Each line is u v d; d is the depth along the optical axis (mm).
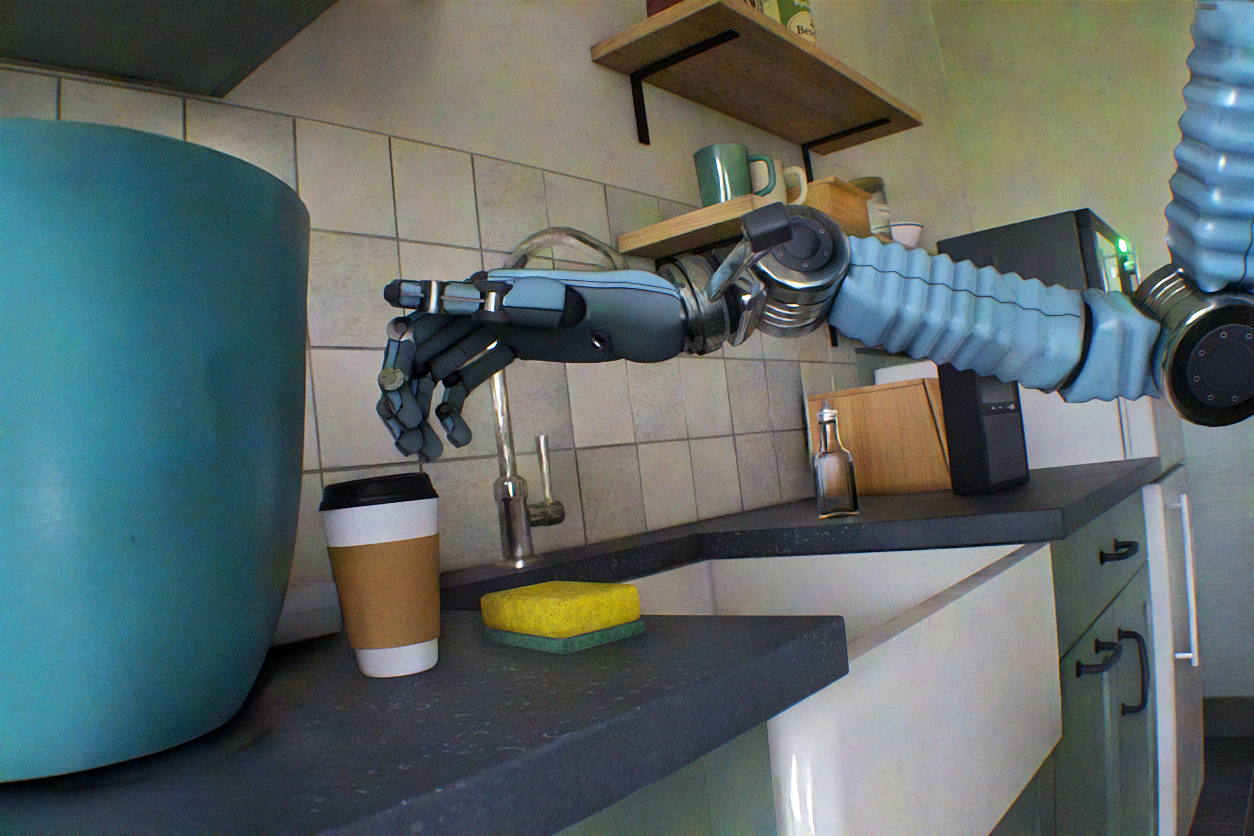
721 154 1272
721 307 552
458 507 1082
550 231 990
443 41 1149
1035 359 554
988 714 722
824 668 479
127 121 808
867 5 2352
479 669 475
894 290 551
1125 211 2461
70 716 299
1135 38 2380
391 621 469
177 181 314
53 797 292
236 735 374
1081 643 1084
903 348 586
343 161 1003
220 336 336
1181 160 509
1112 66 2437
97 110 784
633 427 1353
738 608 1179
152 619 314
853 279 557
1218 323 500
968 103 2751
